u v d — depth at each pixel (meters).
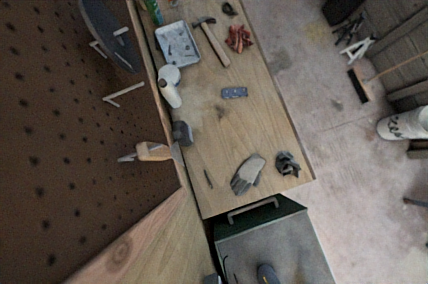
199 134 0.748
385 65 1.661
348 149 1.639
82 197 0.141
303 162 0.730
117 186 0.192
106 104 0.227
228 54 0.808
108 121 0.219
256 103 0.771
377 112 1.697
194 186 0.714
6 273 0.083
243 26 0.808
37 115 0.126
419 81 1.454
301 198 1.569
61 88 0.158
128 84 0.334
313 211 1.552
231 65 0.800
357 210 1.553
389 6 1.486
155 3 0.729
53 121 0.138
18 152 0.106
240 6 0.849
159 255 0.278
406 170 1.609
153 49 0.812
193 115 0.761
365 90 1.637
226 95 0.758
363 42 1.594
